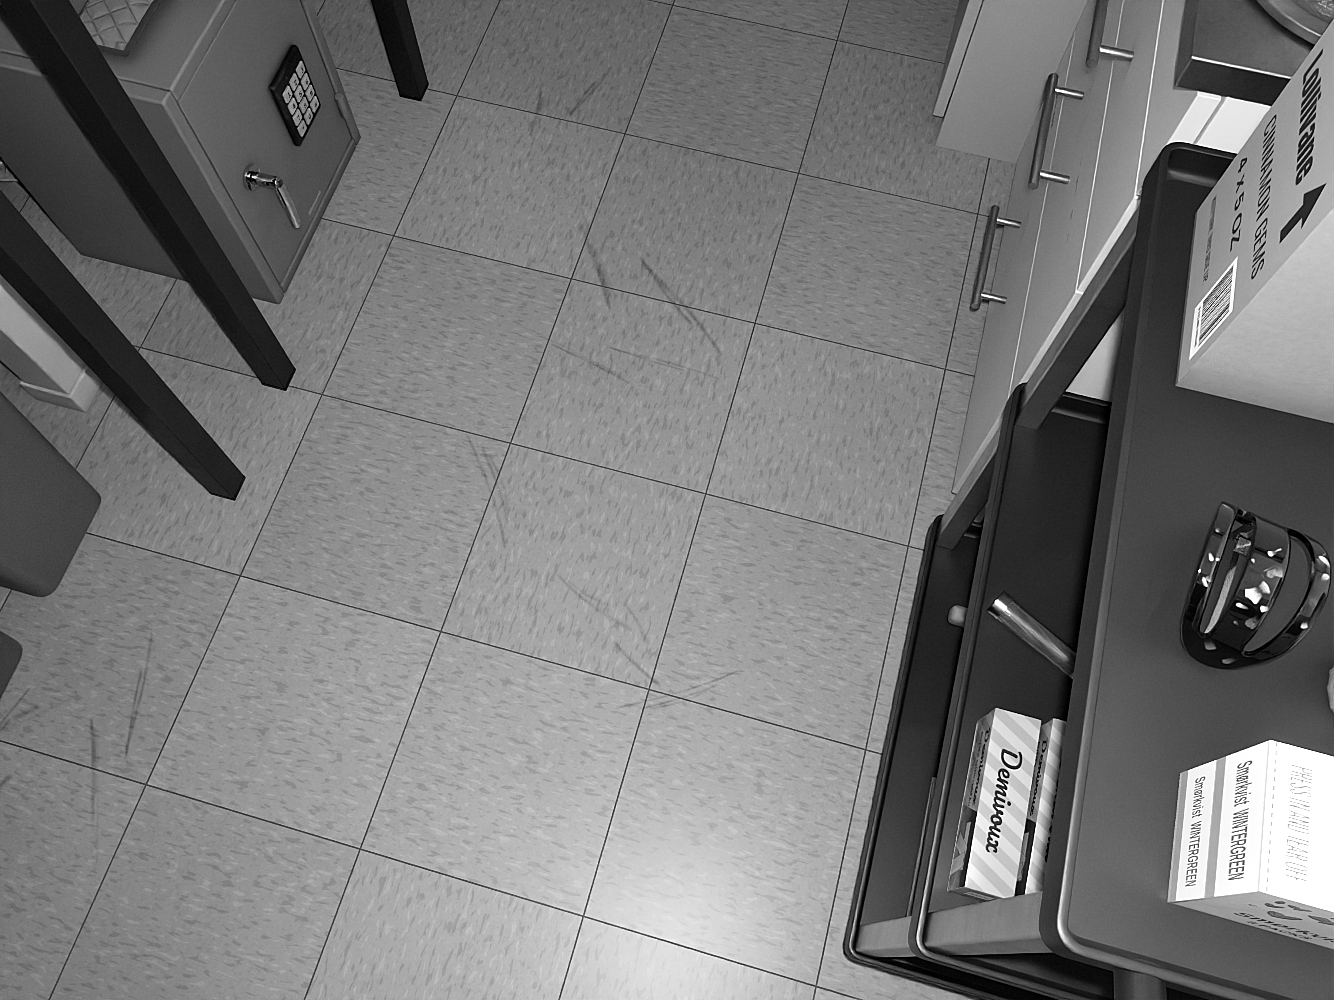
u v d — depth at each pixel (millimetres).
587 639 1560
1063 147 1362
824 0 2022
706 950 1406
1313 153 604
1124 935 603
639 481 1654
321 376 1719
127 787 1479
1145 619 672
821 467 1664
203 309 1764
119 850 1449
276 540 1615
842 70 1959
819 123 1914
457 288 1782
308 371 1722
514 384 1715
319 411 1696
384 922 1417
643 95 1935
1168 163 793
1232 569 678
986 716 968
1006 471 1093
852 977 1395
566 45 1978
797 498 1645
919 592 1386
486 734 1509
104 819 1463
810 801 1477
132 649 1552
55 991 1384
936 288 1786
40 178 1606
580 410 1699
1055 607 1039
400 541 1615
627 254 1808
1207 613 673
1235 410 726
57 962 1396
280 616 1571
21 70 1373
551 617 1572
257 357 1620
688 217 1837
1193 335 723
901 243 1819
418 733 1509
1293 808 530
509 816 1468
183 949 1403
